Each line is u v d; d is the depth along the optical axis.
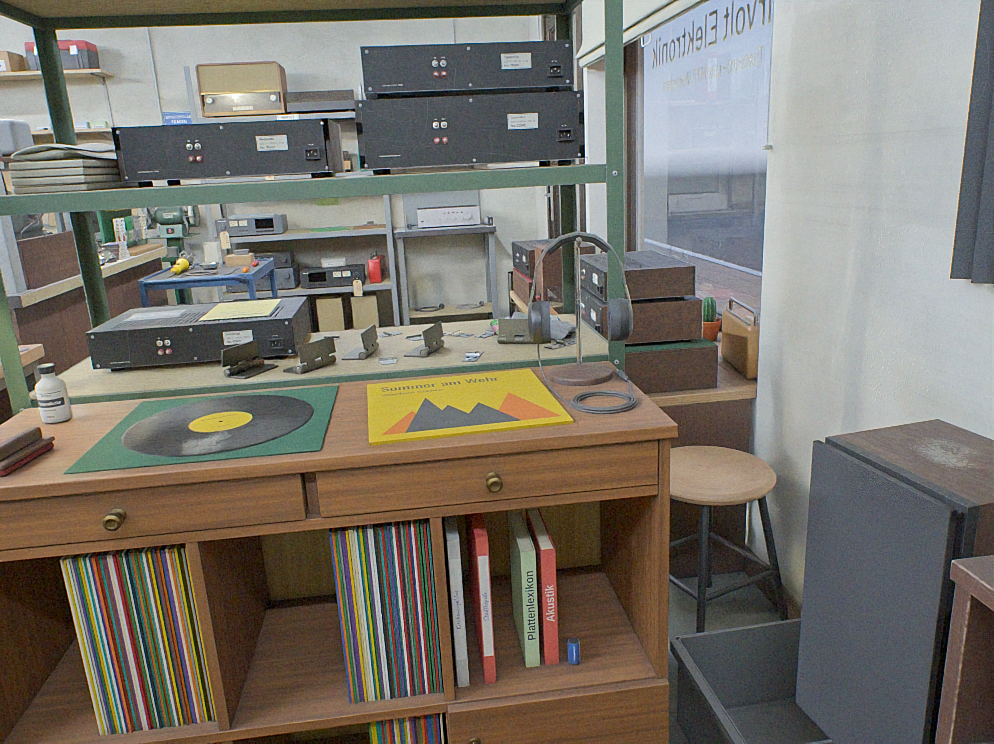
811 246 1.824
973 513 0.914
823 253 1.774
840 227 1.695
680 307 2.176
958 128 1.314
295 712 1.223
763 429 2.161
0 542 1.059
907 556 0.983
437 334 1.645
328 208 5.428
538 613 1.338
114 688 1.173
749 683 1.747
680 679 1.684
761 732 1.684
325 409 1.283
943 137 1.352
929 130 1.386
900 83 1.455
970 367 1.332
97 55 4.933
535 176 1.434
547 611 1.279
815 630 1.193
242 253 3.637
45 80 1.659
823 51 1.706
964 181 1.249
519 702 1.226
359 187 1.399
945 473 1.005
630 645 1.348
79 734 1.199
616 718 1.256
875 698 1.075
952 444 1.099
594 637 1.375
